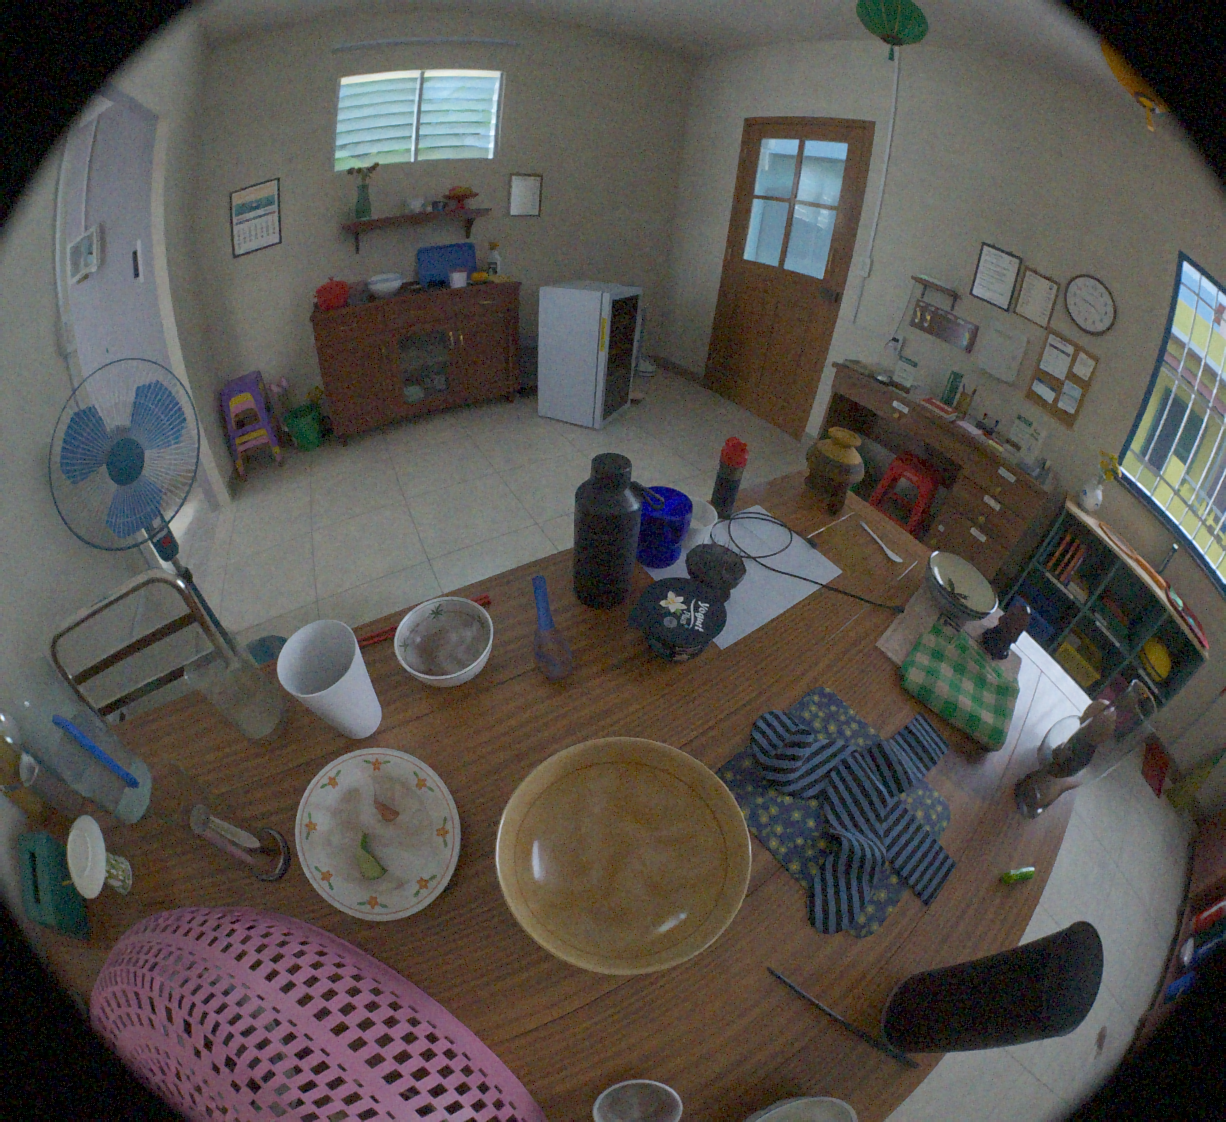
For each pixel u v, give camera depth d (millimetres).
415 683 464
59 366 317
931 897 296
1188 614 770
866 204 1699
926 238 1532
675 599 522
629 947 258
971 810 371
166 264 866
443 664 474
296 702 413
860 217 1777
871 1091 135
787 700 495
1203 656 611
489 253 2412
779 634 573
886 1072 150
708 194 2539
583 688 488
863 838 351
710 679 511
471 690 468
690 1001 245
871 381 1745
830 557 710
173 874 203
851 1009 220
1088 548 1350
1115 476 1125
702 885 305
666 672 514
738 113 1935
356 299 1953
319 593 1470
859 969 253
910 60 840
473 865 326
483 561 1699
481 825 357
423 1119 83
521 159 2034
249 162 1046
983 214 1187
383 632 506
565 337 2314
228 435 1914
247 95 673
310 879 261
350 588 1512
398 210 1872
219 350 1683
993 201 1096
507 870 275
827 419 2099
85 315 767
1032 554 1580
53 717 125
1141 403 892
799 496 848
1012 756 420
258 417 1887
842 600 633
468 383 2561
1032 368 1372
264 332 1833
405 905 271
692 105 2150
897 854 338
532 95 1700
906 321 1879
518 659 508
